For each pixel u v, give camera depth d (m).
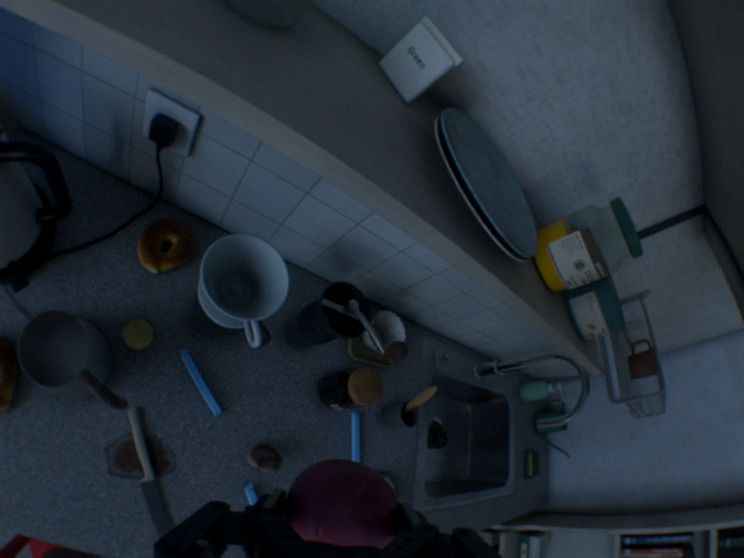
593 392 1.137
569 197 0.393
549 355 0.760
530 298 0.287
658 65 0.195
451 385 0.917
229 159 0.374
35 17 0.051
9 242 0.203
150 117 0.290
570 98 0.263
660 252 0.455
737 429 0.604
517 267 0.287
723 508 0.509
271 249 0.387
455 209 0.229
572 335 0.374
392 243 0.525
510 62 0.244
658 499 0.730
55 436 0.235
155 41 0.090
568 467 1.076
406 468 0.631
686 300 0.587
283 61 0.148
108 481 0.266
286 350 0.539
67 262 0.306
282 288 0.388
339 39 0.208
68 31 0.066
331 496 0.144
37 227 0.251
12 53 0.147
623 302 0.627
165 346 0.392
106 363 0.304
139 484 0.295
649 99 0.232
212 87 0.111
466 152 0.263
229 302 0.379
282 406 0.497
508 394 1.045
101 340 0.299
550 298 0.342
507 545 0.841
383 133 0.195
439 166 0.238
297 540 0.091
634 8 0.156
